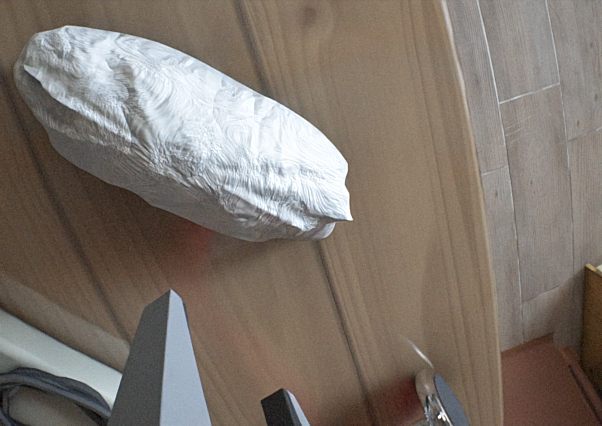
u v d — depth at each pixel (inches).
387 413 14.17
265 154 8.35
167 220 10.86
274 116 9.04
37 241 10.44
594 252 53.36
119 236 10.78
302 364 12.89
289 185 8.53
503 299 52.60
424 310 13.02
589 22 43.11
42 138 9.71
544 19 42.20
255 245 11.45
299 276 11.94
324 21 10.00
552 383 52.67
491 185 47.17
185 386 3.04
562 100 45.54
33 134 9.64
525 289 52.81
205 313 11.83
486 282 13.12
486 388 14.70
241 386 12.80
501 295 52.33
